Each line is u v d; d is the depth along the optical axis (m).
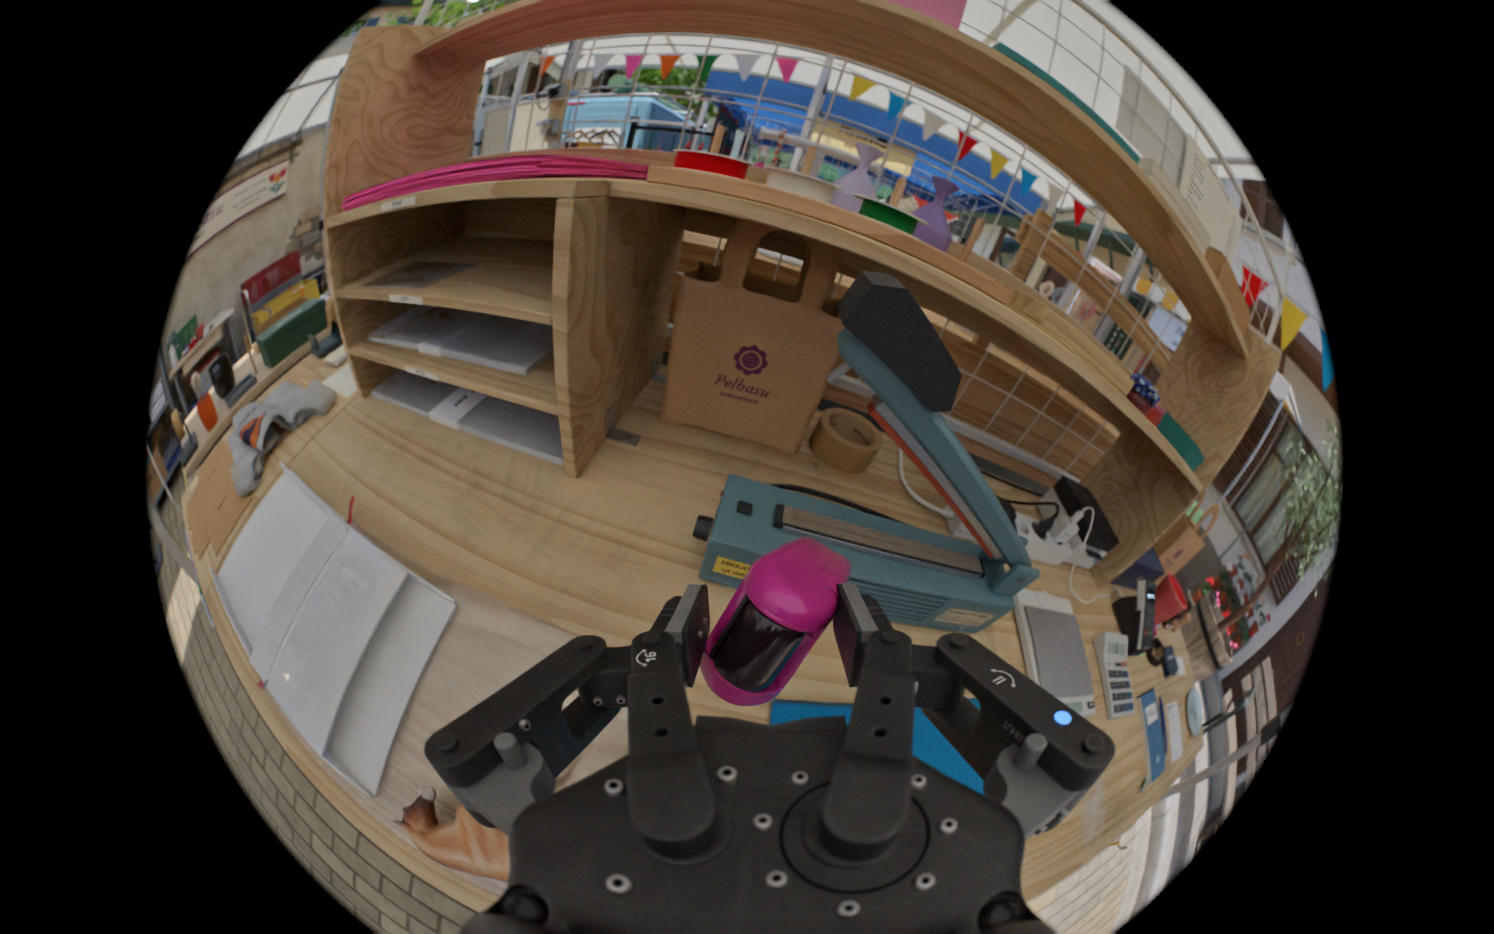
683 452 0.448
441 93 0.182
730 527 0.289
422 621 0.207
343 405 0.328
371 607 0.177
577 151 0.342
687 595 0.121
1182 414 0.316
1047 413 0.611
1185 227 0.116
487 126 1.700
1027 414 0.626
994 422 0.659
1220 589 1.126
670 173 0.220
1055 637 0.333
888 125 1.773
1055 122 0.149
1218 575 1.204
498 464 0.356
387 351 0.305
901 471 0.526
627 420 0.466
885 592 0.297
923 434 0.212
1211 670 0.583
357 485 0.265
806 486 0.459
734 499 0.313
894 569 0.297
